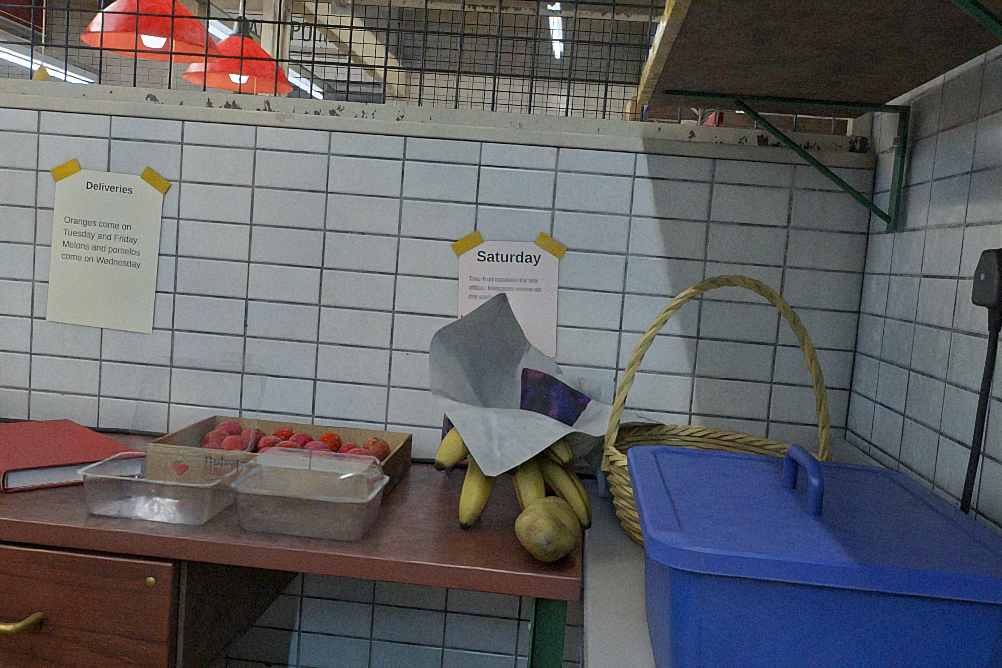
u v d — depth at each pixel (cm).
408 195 123.5
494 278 123.3
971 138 89.5
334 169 124.0
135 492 98.5
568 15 367.1
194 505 95.5
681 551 49.9
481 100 625.8
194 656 91.7
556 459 96.1
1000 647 50.4
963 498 70.7
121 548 86.1
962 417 86.1
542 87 621.8
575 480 98.2
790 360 121.2
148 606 86.4
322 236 124.8
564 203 121.9
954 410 88.0
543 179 121.9
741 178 119.8
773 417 121.9
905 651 50.8
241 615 104.6
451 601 127.5
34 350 129.4
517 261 122.8
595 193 121.5
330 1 374.2
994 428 79.5
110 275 127.5
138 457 104.0
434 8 371.1
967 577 48.7
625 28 614.4
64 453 102.5
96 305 128.0
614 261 122.0
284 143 124.2
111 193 126.6
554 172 121.7
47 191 127.4
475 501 93.7
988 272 69.6
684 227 120.9
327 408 126.7
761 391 121.8
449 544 89.5
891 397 105.5
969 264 87.5
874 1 67.0
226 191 125.4
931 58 82.3
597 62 617.6
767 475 69.6
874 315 114.0
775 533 54.1
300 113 127.5
